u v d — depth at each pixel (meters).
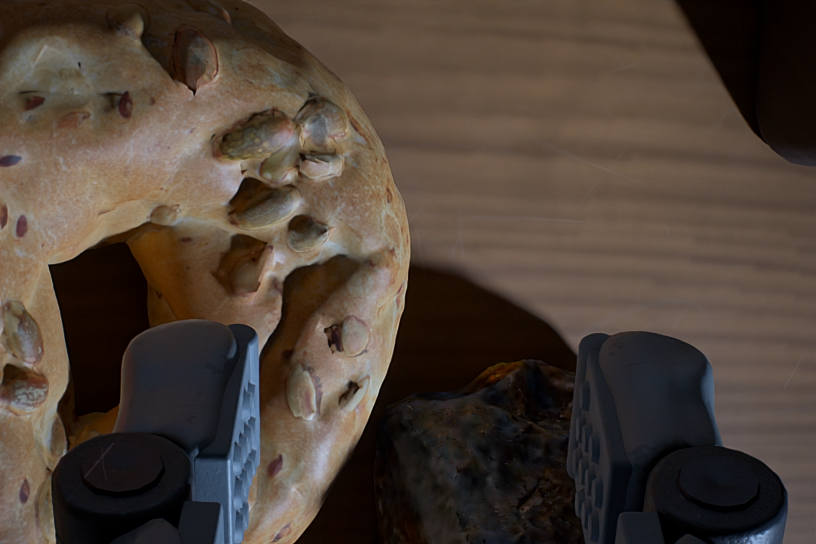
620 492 0.167
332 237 0.248
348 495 0.288
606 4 0.300
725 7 0.313
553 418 0.289
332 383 0.253
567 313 0.304
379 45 0.280
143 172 0.235
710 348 0.321
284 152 0.240
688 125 0.312
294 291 0.250
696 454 0.166
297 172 0.243
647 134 0.308
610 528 0.170
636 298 0.311
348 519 0.288
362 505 0.289
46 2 0.229
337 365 0.252
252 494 0.251
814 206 0.329
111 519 0.156
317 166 0.242
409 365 0.290
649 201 0.310
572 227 0.303
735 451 0.166
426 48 0.284
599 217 0.305
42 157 0.226
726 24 0.314
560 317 0.304
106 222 0.243
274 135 0.238
